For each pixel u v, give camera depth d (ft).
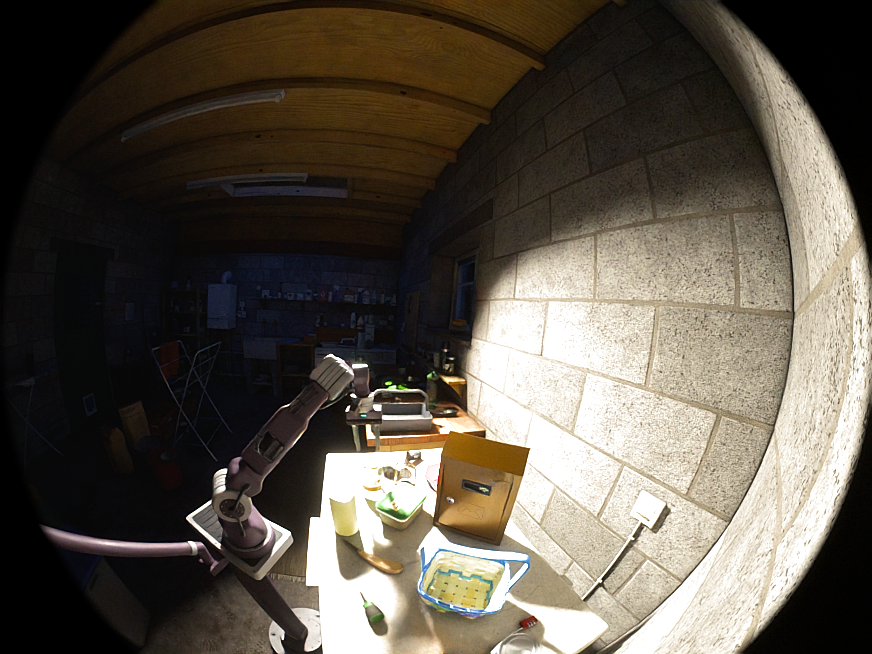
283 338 11.157
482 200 4.600
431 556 1.335
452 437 2.051
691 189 1.049
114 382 4.479
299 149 5.476
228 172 5.413
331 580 1.219
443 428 4.172
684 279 1.280
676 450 1.222
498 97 3.572
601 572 1.440
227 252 10.223
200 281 9.907
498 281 4.059
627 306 1.849
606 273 2.070
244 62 1.728
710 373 1.055
